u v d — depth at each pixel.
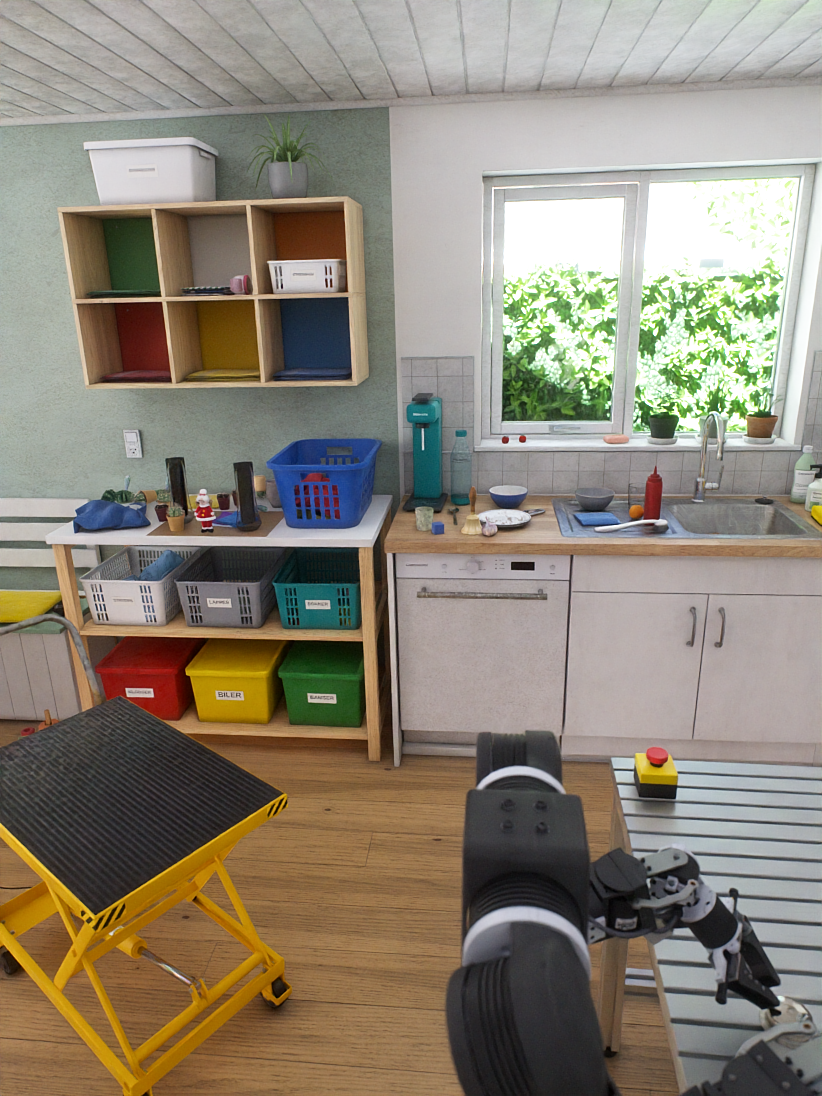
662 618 2.563
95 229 2.833
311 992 1.931
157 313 2.974
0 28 1.876
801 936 1.119
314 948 2.061
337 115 2.698
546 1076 0.510
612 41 2.093
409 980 1.958
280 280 2.772
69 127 2.800
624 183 2.838
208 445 3.138
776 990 1.035
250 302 2.924
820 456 2.898
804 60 2.318
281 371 2.827
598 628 2.598
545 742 0.827
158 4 1.748
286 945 2.072
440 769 2.817
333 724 2.904
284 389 3.032
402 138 2.700
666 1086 1.683
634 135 2.625
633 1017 1.844
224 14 1.820
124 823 1.607
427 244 2.805
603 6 1.829
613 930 0.910
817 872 1.240
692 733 2.690
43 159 2.844
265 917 2.167
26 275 2.989
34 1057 1.784
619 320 2.970
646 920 0.942
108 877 1.458
